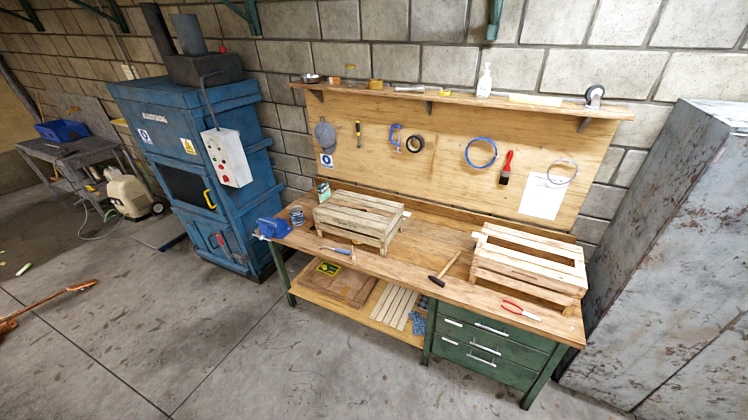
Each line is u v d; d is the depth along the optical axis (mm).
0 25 3259
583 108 1243
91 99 3238
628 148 1369
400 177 1988
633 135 1329
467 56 1445
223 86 1845
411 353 2046
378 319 2028
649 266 1165
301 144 2254
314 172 2364
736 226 971
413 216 2010
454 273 1553
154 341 2126
